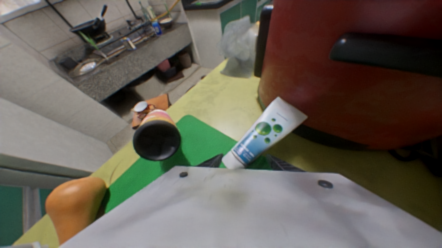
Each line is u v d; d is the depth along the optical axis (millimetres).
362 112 131
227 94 335
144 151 129
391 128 130
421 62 75
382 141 151
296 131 210
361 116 134
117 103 1691
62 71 1029
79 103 1034
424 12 69
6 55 688
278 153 217
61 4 1118
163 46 1360
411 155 175
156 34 1381
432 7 66
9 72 721
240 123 270
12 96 766
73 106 1014
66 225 168
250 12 1543
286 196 53
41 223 219
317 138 192
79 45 1318
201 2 1248
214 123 283
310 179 67
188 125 289
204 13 1259
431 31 72
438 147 175
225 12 1225
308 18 112
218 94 341
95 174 260
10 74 726
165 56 1427
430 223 137
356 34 91
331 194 53
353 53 91
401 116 116
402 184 163
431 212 142
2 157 444
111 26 1443
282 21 138
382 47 81
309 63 132
